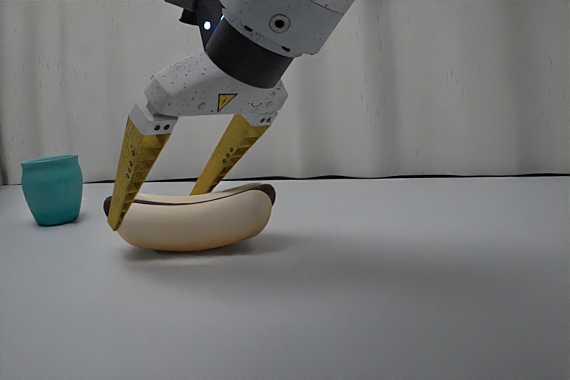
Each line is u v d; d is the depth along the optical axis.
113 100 0.862
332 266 0.345
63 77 0.902
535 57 0.607
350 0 0.293
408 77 0.680
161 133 0.322
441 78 0.661
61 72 0.908
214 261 0.376
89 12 0.860
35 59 0.906
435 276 0.305
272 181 0.741
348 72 0.697
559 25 0.580
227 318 0.270
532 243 0.345
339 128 0.733
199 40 0.785
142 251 0.414
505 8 0.597
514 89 0.616
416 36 0.665
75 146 0.897
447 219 0.442
